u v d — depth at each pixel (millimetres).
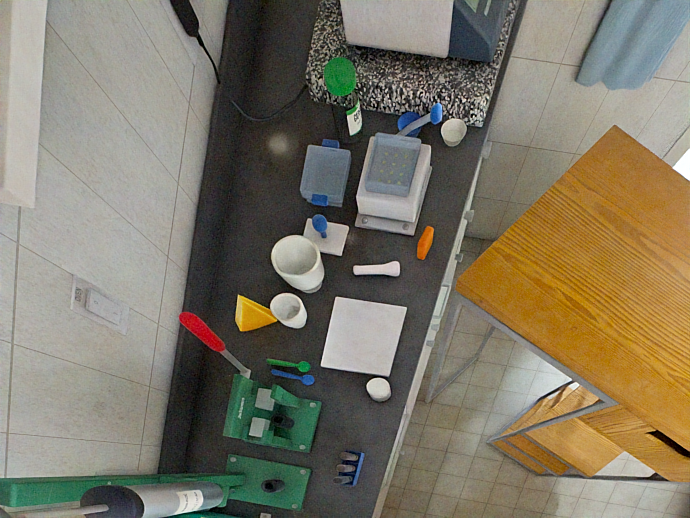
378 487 686
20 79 209
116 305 472
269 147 579
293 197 592
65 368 436
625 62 710
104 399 501
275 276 619
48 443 444
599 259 509
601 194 492
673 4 621
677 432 556
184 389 635
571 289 519
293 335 637
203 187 544
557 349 541
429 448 1545
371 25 475
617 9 641
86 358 458
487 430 1514
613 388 549
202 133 524
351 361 629
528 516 1580
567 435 1046
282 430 660
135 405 558
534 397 1474
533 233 507
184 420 661
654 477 807
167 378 606
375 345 621
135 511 297
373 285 612
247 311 576
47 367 416
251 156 583
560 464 1277
